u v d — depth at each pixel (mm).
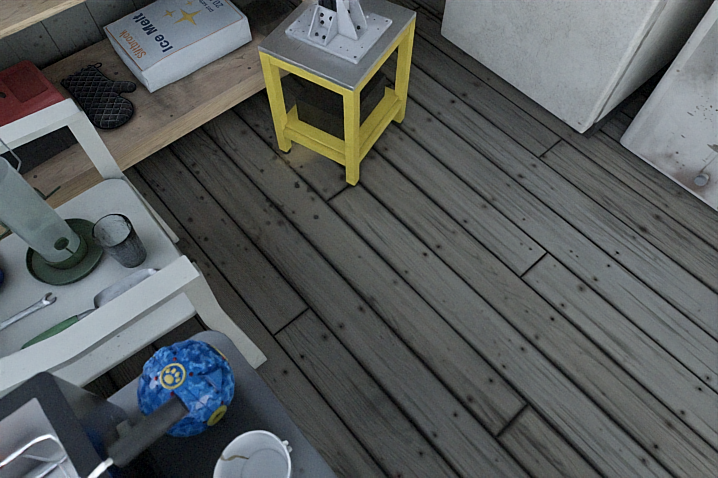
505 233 1679
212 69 1705
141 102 1630
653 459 1338
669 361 1469
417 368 1456
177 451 660
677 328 1518
